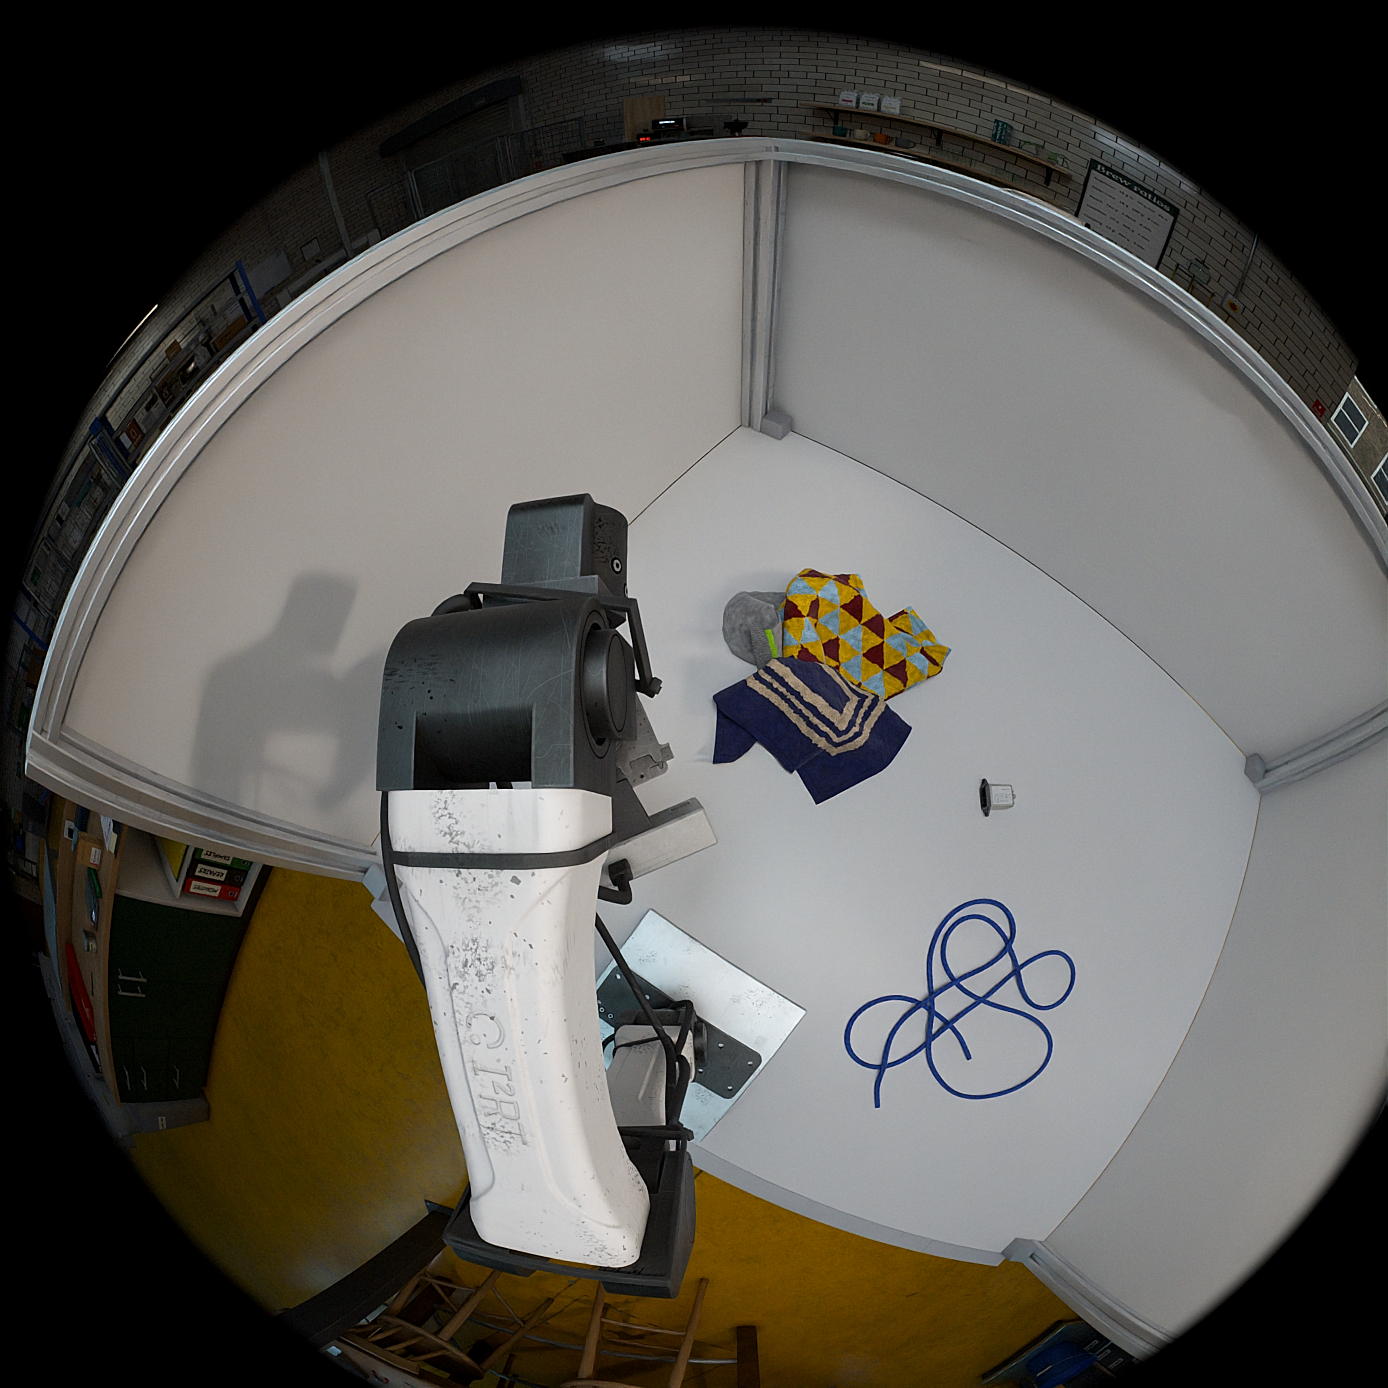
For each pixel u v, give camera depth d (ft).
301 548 1.042
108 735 0.560
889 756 2.165
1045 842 2.098
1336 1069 0.503
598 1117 0.501
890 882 2.060
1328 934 1.050
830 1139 1.752
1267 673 1.708
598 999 1.854
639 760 1.106
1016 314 1.324
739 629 2.264
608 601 0.584
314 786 1.568
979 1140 1.716
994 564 2.496
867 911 2.029
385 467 1.147
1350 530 0.713
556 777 0.461
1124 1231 1.039
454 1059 0.429
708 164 0.875
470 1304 2.202
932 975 1.951
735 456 2.676
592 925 0.583
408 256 0.575
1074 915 2.003
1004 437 1.952
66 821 1.629
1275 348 2.343
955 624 2.385
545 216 0.828
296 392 0.694
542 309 1.170
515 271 0.957
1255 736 2.047
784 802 2.149
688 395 2.168
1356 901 0.914
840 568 2.460
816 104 2.863
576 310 1.280
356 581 1.316
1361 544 0.684
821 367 2.201
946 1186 1.649
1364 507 0.520
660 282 1.440
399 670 0.473
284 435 0.754
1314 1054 0.726
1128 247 3.238
